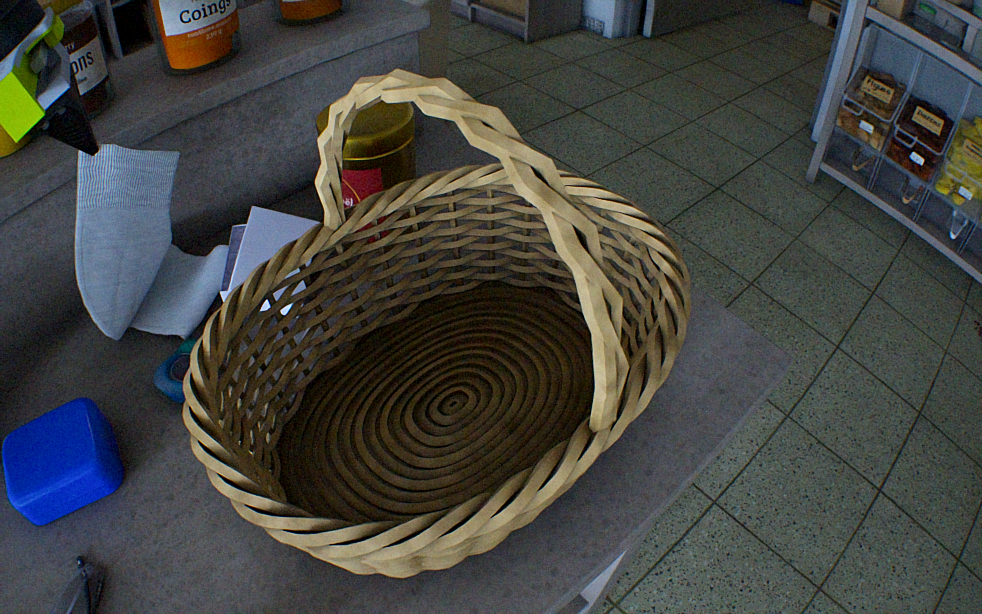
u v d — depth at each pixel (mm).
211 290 463
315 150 553
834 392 1323
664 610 1003
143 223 408
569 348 438
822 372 1365
